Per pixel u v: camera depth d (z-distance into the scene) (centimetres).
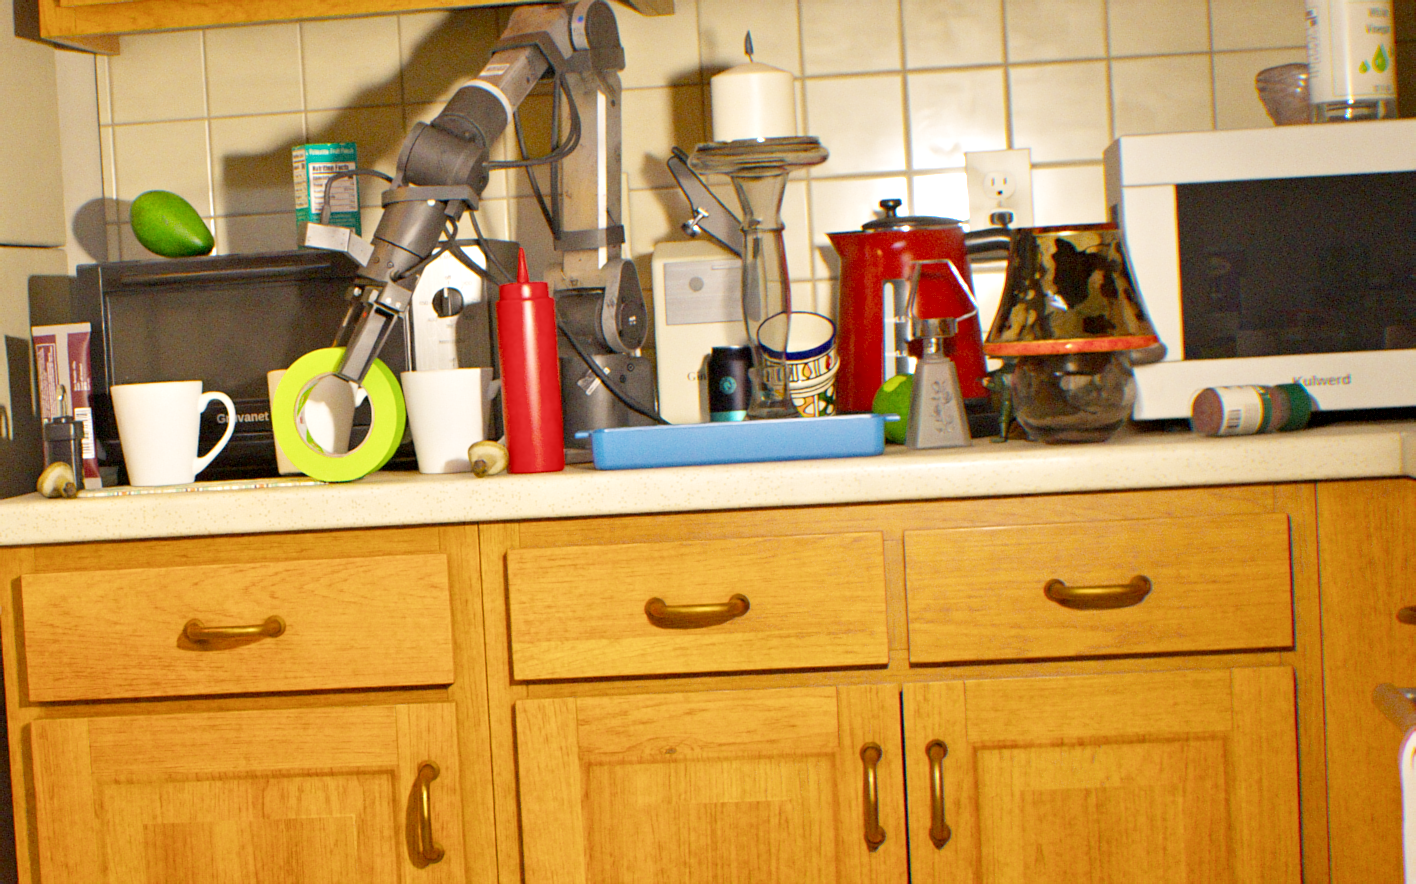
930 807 330.8
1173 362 341.2
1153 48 382.1
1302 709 326.7
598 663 334.5
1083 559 326.7
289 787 340.9
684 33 389.8
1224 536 324.5
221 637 335.4
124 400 353.3
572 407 360.0
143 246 382.0
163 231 379.0
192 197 399.9
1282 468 322.7
